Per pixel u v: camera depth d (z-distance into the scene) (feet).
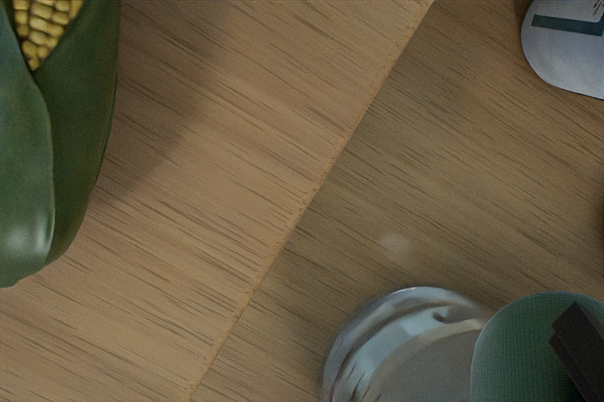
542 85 1.799
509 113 1.797
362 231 1.783
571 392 0.538
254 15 1.282
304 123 1.320
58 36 1.058
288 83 1.306
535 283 1.867
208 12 1.270
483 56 1.768
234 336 1.771
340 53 1.313
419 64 1.748
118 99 1.268
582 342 0.513
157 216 1.304
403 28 1.323
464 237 1.823
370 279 1.802
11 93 1.043
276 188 1.328
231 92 1.294
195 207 1.312
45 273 1.289
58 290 1.296
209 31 1.275
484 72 1.774
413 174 1.782
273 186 1.327
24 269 1.127
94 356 1.321
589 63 1.540
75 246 1.290
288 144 1.321
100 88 1.109
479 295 1.849
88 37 1.076
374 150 1.760
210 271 1.331
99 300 1.309
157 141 1.287
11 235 1.086
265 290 1.767
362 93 1.328
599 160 1.847
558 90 1.807
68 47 1.061
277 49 1.296
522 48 1.780
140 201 1.296
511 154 1.812
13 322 1.292
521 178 1.824
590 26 1.532
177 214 1.309
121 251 1.303
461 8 1.745
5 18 1.036
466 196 1.809
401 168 1.776
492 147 1.802
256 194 1.324
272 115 1.310
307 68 1.308
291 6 1.289
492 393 0.575
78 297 1.303
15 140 1.052
